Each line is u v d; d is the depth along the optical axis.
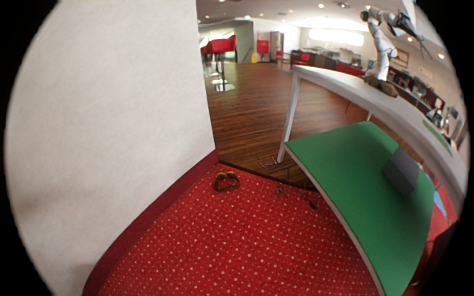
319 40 5.007
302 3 2.292
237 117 1.573
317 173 0.636
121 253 0.461
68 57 0.112
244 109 1.738
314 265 0.458
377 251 0.265
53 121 0.142
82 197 0.284
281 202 0.765
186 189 0.853
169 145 0.632
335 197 0.518
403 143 1.120
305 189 0.817
